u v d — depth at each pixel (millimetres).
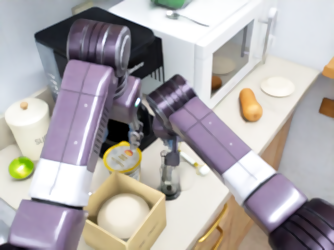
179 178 932
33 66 1023
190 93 574
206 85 1005
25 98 1042
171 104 568
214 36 937
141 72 845
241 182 482
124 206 765
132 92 549
